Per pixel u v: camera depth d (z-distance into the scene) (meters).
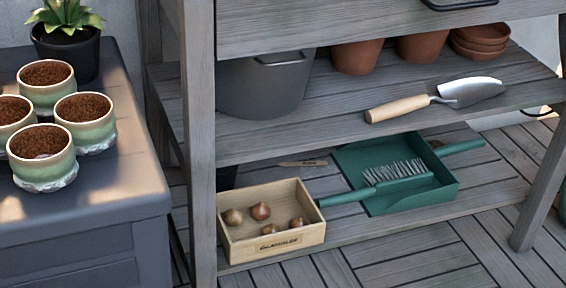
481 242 1.524
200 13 0.806
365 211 1.363
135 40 1.299
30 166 0.746
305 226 1.235
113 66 1.038
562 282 1.443
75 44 0.931
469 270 1.452
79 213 0.778
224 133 1.092
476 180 1.468
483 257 1.486
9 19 1.180
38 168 0.749
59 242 0.799
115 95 0.973
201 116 0.909
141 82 1.366
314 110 1.162
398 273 1.432
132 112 0.941
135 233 0.841
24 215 0.763
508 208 1.624
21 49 1.063
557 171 1.337
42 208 0.774
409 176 1.406
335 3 0.868
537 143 1.853
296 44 0.888
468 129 1.626
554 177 1.347
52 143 0.815
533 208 1.415
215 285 1.164
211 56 0.852
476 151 1.555
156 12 1.195
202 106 0.899
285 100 1.110
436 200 1.386
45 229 0.771
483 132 1.881
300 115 1.147
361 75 1.268
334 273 1.421
